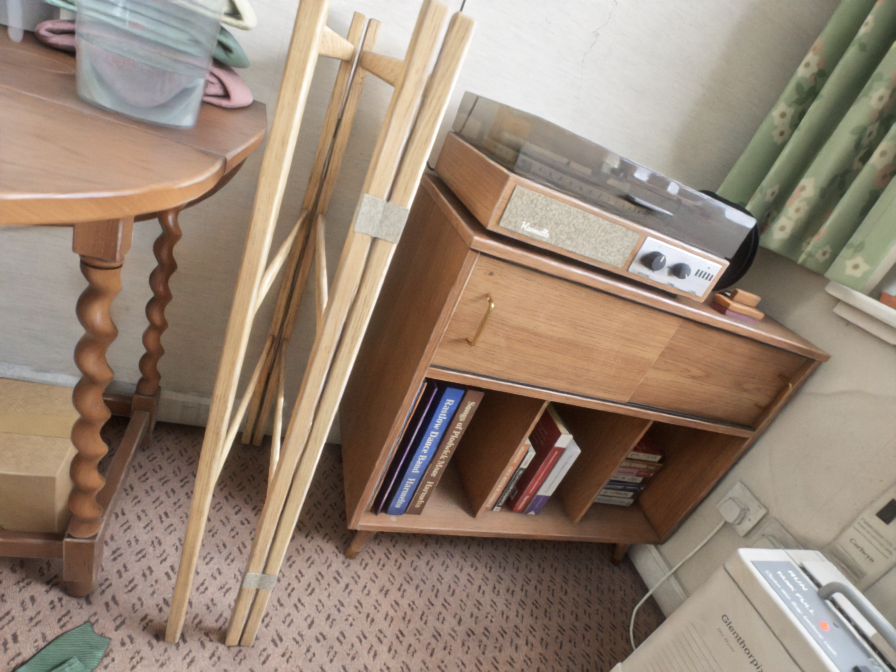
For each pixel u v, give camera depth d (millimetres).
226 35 564
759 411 1002
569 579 1139
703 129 1022
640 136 998
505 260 657
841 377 931
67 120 352
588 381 822
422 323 735
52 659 644
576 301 725
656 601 1180
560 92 914
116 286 498
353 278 467
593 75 911
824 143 941
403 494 893
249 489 1015
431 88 394
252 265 444
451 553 1074
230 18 539
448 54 382
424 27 369
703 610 666
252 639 748
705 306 836
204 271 939
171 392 1053
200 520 597
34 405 787
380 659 820
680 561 1163
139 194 298
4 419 743
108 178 292
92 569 690
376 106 854
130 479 927
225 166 431
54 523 744
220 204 880
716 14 901
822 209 921
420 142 413
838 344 948
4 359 936
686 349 849
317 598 871
